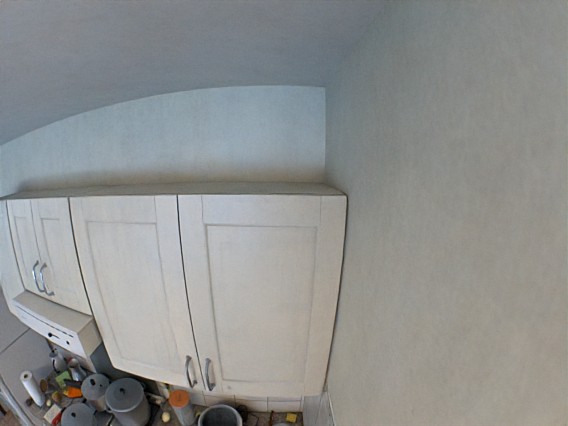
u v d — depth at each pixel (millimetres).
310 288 626
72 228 611
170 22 348
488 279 137
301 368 687
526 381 65
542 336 65
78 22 243
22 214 606
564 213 61
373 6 293
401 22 246
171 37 408
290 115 838
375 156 406
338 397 534
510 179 115
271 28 411
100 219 596
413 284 268
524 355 77
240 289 624
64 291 664
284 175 883
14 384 622
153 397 1130
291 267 607
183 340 668
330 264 602
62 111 719
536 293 81
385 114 350
